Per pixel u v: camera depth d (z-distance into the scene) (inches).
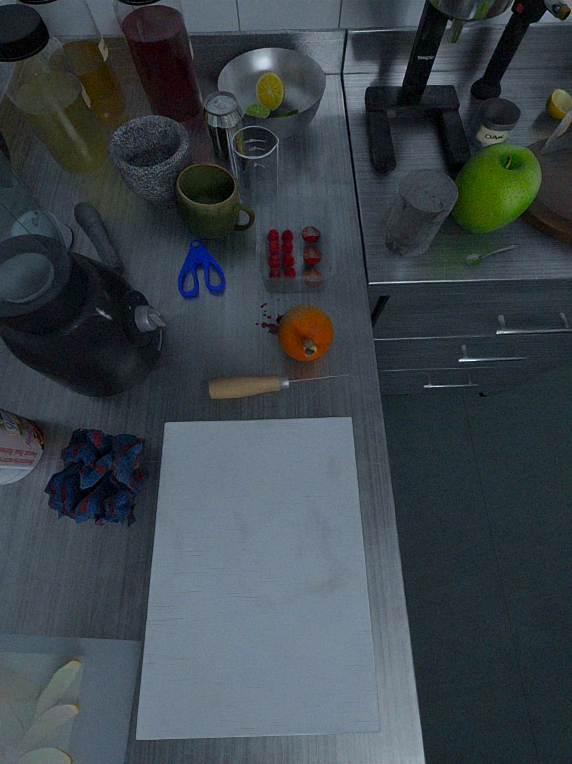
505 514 49.33
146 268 21.60
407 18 25.55
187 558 15.41
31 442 16.91
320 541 15.60
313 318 16.76
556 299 24.36
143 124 21.07
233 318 20.36
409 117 25.48
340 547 15.51
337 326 20.13
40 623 15.29
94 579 15.86
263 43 25.71
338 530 15.75
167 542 15.64
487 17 16.76
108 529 16.56
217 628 14.52
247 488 16.39
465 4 16.33
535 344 32.26
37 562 16.11
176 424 17.46
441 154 24.69
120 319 15.28
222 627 14.53
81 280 13.77
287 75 25.68
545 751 40.62
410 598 45.95
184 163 20.44
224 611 14.72
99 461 16.14
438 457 52.09
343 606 14.75
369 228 22.52
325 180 23.95
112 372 16.45
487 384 44.95
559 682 42.80
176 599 14.88
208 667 14.07
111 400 18.73
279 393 18.79
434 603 45.73
